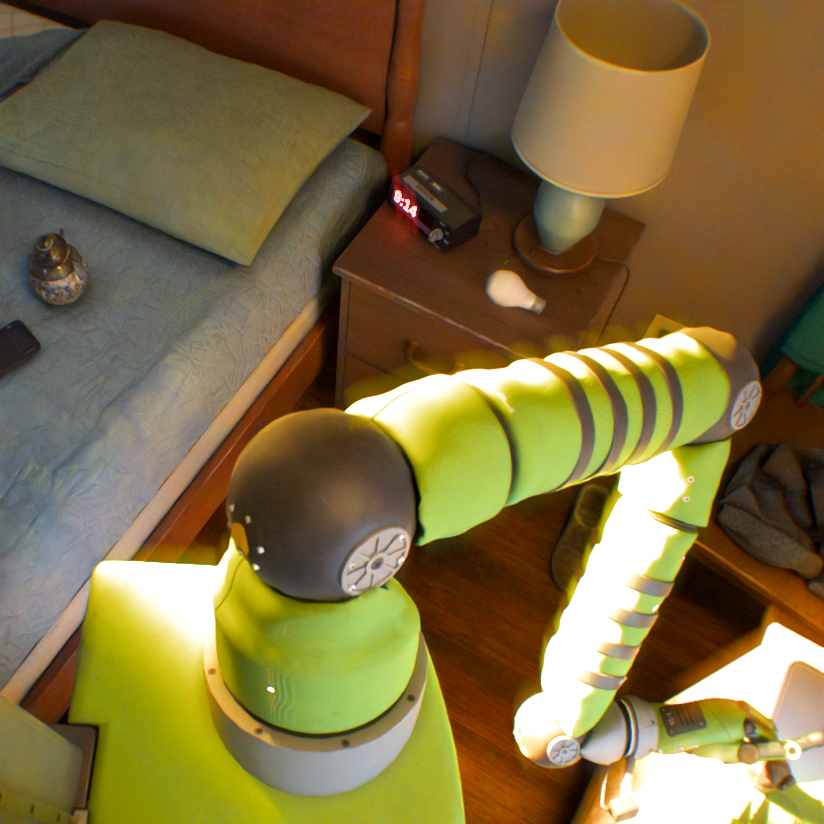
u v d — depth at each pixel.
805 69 1.111
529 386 0.547
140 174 1.369
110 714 0.626
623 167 1.116
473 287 1.384
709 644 1.708
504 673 1.691
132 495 1.344
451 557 1.817
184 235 1.383
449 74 1.468
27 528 1.194
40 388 1.311
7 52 1.690
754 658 1.032
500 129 1.499
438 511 0.491
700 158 1.315
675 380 0.606
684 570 1.789
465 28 1.377
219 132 1.385
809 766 0.906
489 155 1.560
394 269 1.406
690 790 1.016
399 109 1.500
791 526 1.284
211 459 1.568
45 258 1.298
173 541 1.547
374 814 0.588
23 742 0.485
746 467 1.329
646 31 1.145
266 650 0.518
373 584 0.488
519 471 0.530
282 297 1.487
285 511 0.457
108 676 0.641
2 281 1.422
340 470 0.455
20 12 1.825
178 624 0.660
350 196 1.546
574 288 1.380
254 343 1.471
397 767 0.604
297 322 1.647
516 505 1.874
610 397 0.568
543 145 1.147
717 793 0.898
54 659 1.399
